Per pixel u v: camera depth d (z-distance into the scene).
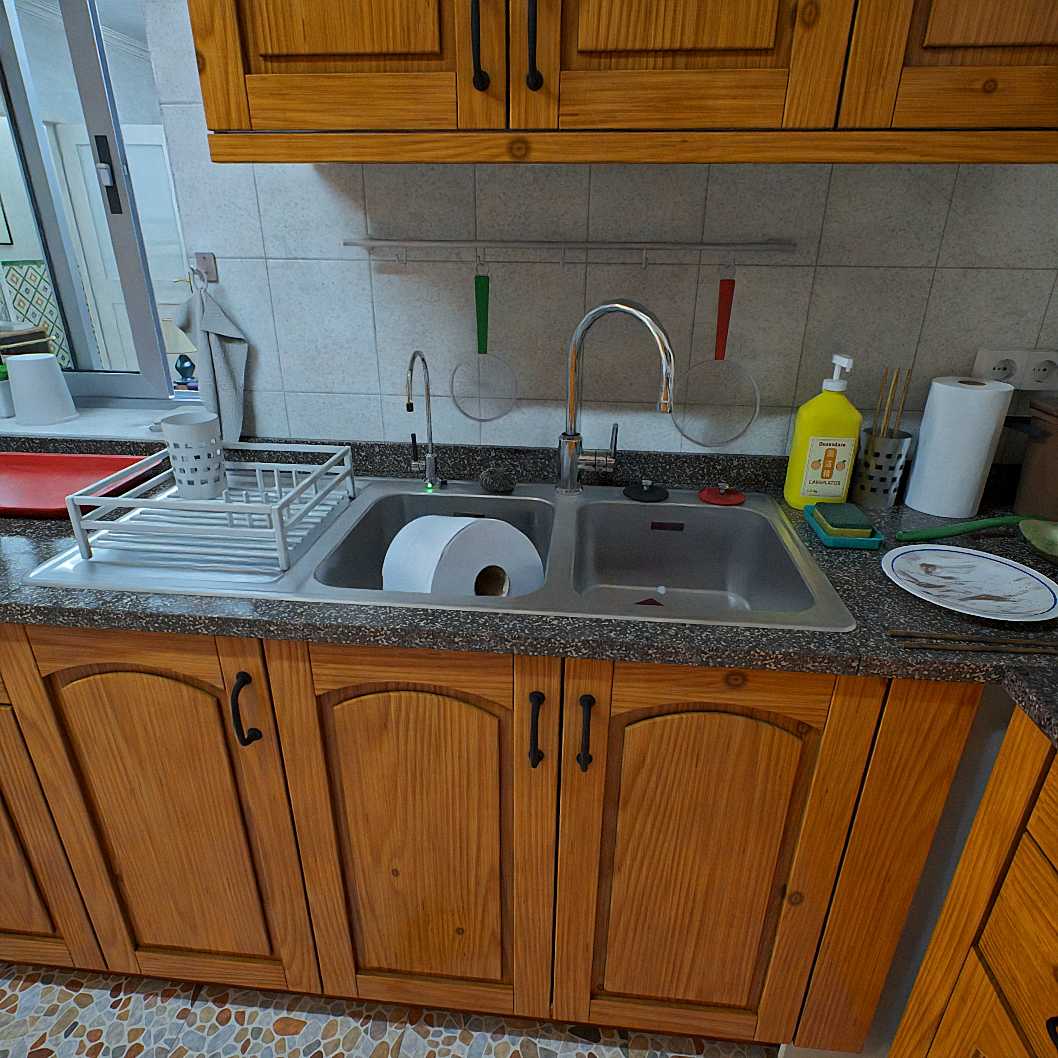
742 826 0.934
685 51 0.802
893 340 1.205
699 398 1.238
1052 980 0.703
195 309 1.274
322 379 1.335
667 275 1.198
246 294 1.283
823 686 0.829
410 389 1.100
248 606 0.876
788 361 1.237
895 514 1.188
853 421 1.130
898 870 0.934
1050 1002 0.704
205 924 1.131
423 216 1.199
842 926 0.987
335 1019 1.250
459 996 1.138
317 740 0.942
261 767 0.973
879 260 1.157
